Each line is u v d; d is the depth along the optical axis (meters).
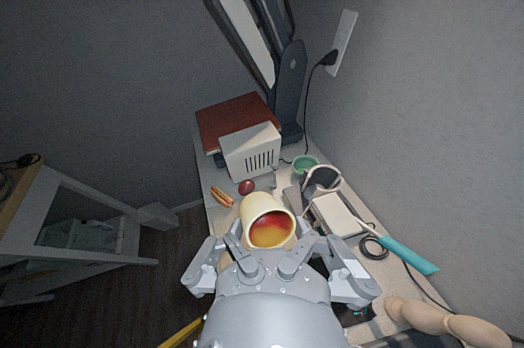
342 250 0.092
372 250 0.405
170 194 1.281
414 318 0.279
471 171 0.242
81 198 1.038
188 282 0.083
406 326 0.328
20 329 1.263
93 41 0.483
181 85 0.648
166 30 0.506
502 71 0.191
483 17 0.191
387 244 0.257
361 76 0.358
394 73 0.296
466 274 0.290
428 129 0.275
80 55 0.500
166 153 0.920
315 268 0.401
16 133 0.629
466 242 0.275
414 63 0.265
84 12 0.434
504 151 0.208
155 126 0.764
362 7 0.312
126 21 0.468
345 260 0.084
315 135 0.603
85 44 0.483
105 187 1.014
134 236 1.160
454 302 0.324
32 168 0.677
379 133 0.361
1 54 0.455
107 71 0.549
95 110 0.638
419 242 0.354
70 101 0.591
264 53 0.329
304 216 0.386
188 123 0.799
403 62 0.278
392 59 0.292
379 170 0.391
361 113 0.388
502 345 0.190
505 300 0.252
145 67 0.568
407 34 0.261
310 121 0.604
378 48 0.308
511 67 0.184
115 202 1.089
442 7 0.218
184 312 1.119
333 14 0.375
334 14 0.372
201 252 0.108
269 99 0.590
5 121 0.588
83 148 0.757
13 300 1.080
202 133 0.559
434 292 0.346
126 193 1.120
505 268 0.241
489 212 0.238
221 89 0.704
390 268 0.380
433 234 0.321
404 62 0.277
